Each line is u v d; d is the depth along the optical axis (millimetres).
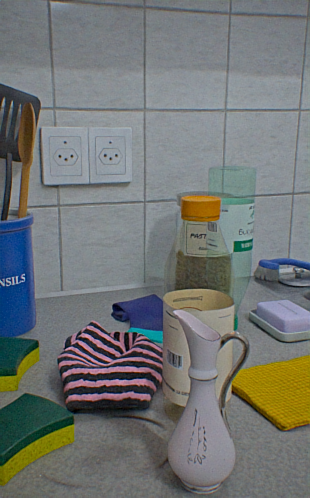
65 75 871
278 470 485
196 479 439
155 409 579
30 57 848
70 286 951
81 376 583
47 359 697
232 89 973
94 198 930
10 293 745
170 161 963
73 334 721
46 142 871
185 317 445
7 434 486
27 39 841
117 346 672
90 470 482
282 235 1077
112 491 456
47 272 931
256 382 628
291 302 826
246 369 660
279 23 975
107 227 950
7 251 731
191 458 438
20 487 462
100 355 650
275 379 635
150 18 897
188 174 980
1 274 732
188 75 939
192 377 439
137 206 960
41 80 860
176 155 964
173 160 964
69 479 471
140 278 993
